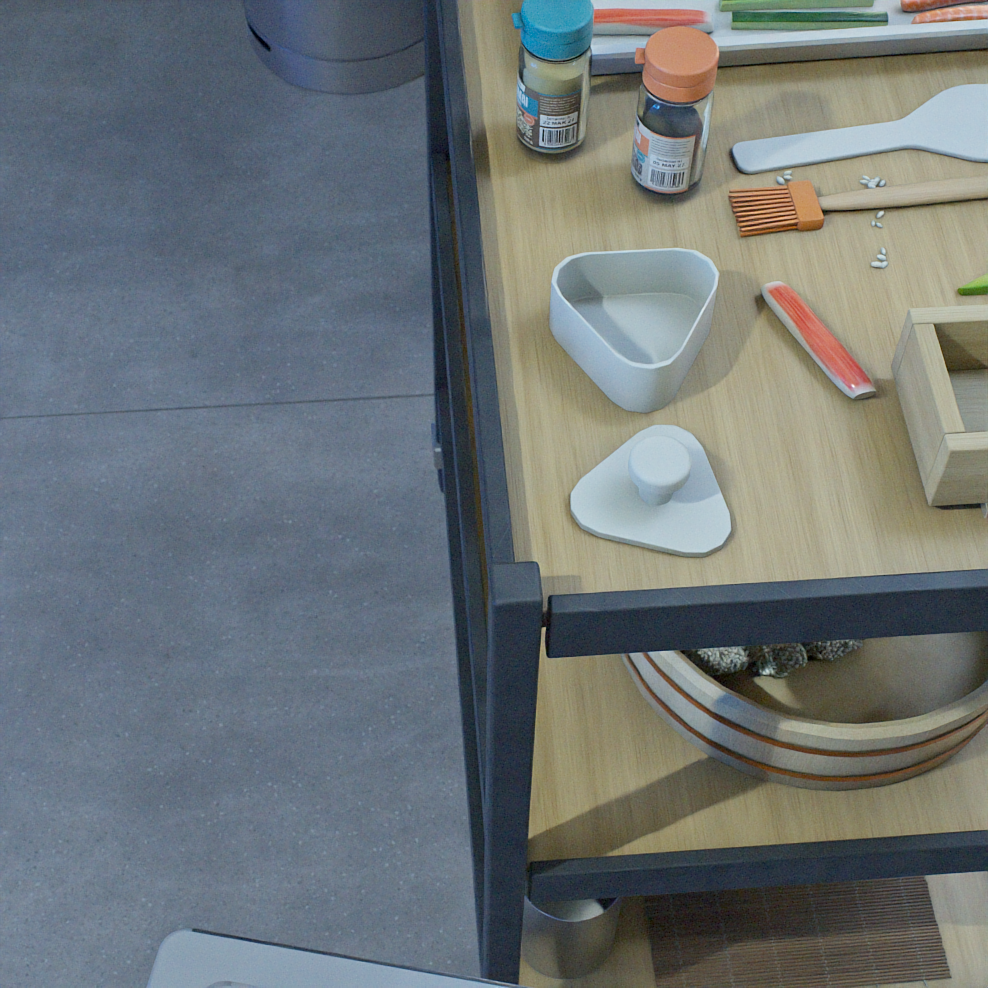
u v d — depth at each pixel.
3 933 1.595
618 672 1.201
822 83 1.081
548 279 0.982
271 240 2.109
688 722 1.146
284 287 2.065
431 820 1.665
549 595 0.859
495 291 0.977
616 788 1.149
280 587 1.818
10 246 2.099
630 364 0.897
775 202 1.011
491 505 0.873
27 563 1.832
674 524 0.879
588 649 0.867
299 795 1.679
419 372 1.990
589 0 0.971
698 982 1.399
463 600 1.594
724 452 0.912
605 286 0.965
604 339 0.953
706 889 1.136
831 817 1.139
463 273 0.981
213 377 1.983
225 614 1.798
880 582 0.849
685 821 1.136
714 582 0.865
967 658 1.194
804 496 0.896
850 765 1.112
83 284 2.064
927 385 0.873
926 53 1.099
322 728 1.722
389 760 1.702
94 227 2.119
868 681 1.183
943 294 0.979
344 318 2.037
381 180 2.171
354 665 1.764
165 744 1.710
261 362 1.996
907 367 0.905
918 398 0.889
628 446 0.907
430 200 1.532
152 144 2.205
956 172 1.036
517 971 1.227
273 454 1.919
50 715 1.727
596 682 1.196
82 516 1.868
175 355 2.001
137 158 2.190
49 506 1.875
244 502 1.881
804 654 1.167
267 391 1.972
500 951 1.192
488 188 1.024
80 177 2.169
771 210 1.006
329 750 1.708
